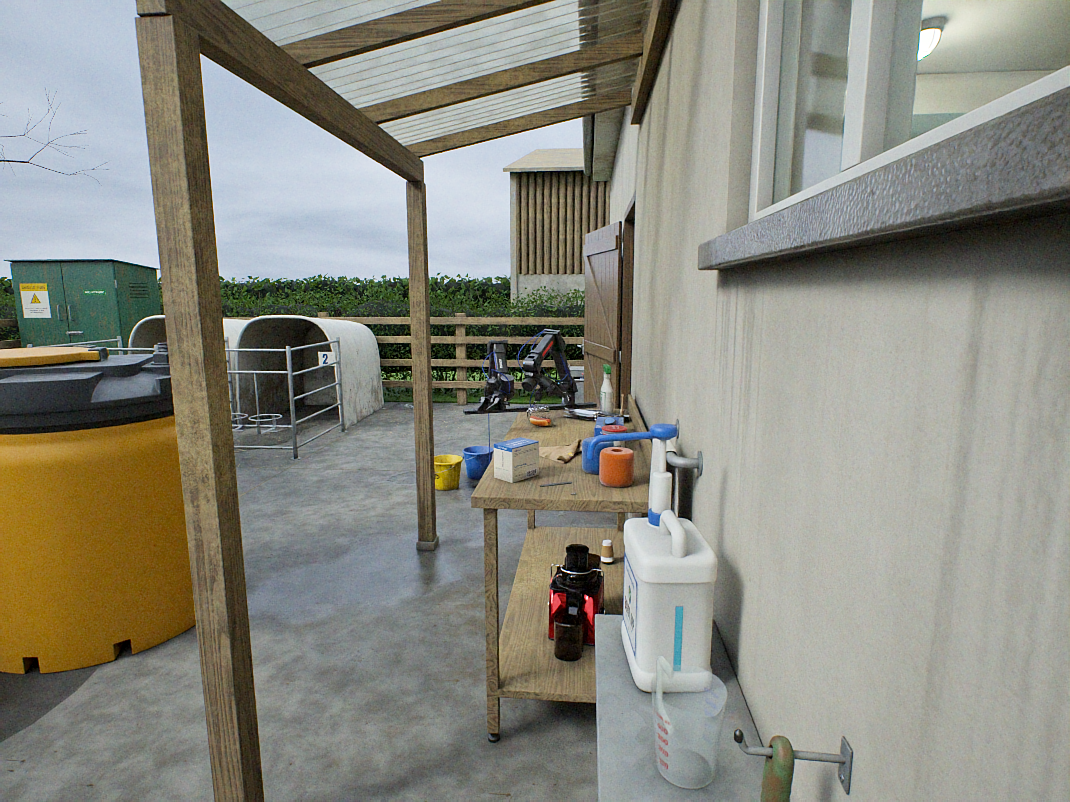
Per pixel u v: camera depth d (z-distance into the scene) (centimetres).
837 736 62.9
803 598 73.1
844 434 62.1
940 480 45.2
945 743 44.1
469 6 189.4
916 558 48.3
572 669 214.4
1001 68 275.6
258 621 283.9
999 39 243.8
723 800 78.8
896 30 66.8
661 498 107.9
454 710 223.1
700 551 98.6
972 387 41.5
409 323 809.7
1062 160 28.0
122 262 757.6
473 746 205.4
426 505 358.3
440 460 486.2
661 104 225.3
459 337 806.9
